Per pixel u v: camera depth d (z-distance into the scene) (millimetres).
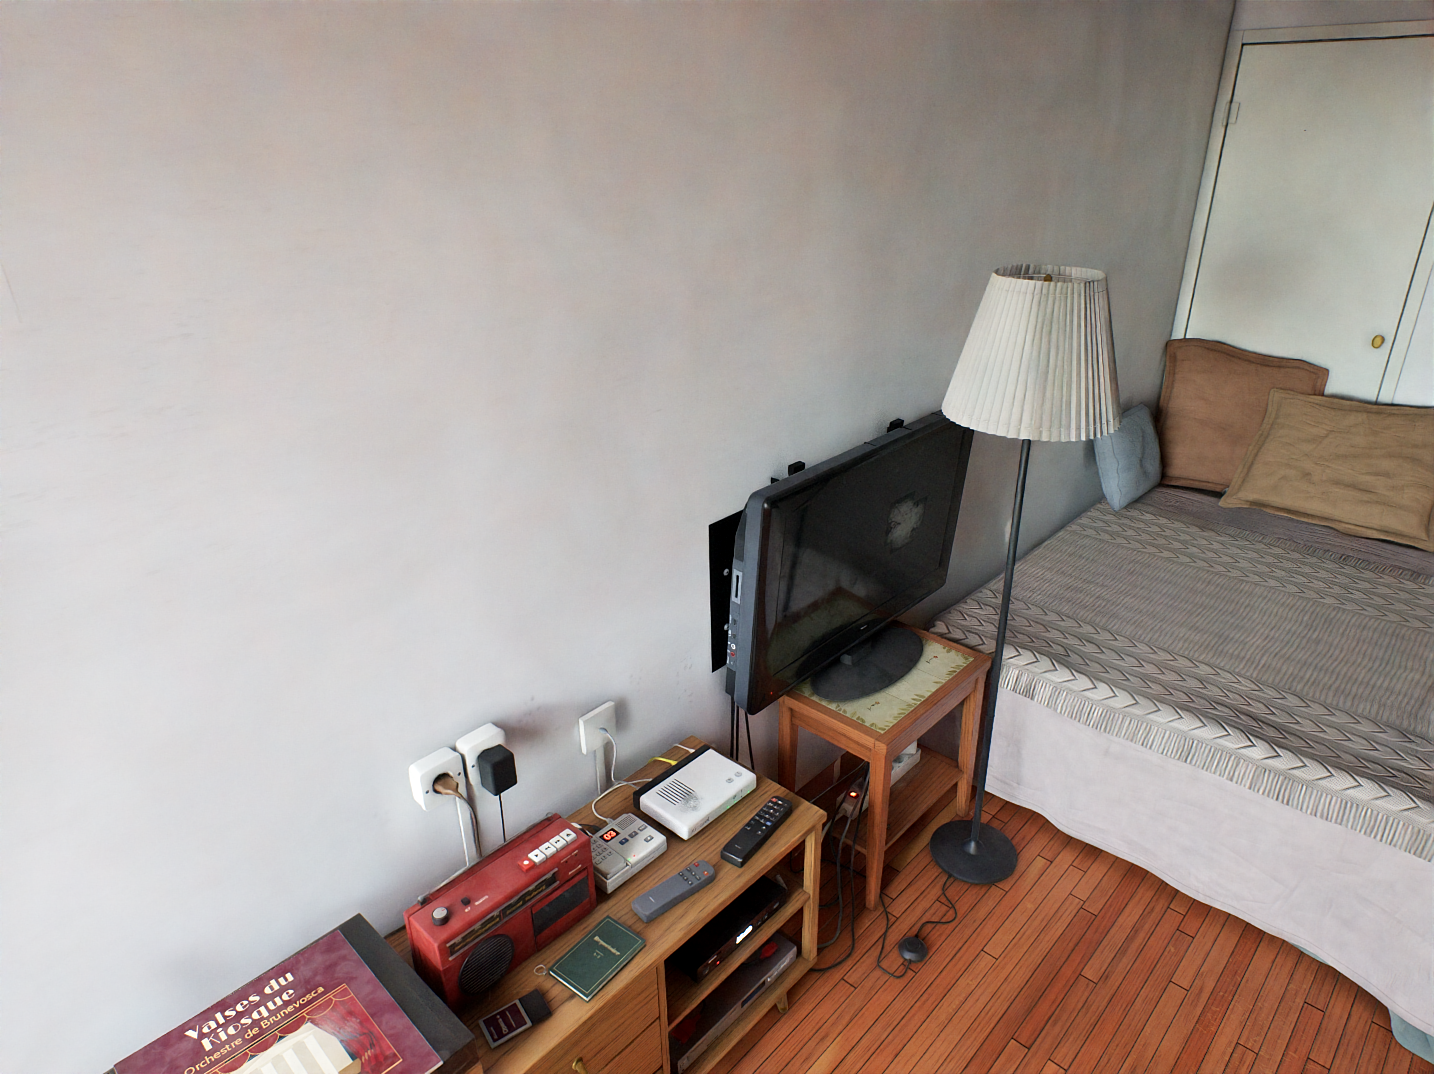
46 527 1076
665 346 1726
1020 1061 1957
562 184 1463
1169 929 2258
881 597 2370
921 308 2349
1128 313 3413
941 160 2229
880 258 2156
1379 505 3186
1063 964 2172
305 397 1257
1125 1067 1940
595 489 1697
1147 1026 2024
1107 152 2898
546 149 1424
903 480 2230
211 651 1259
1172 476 3752
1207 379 3668
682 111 1600
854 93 1923
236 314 1163
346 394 1298
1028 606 2810
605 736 1889
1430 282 3215
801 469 2060
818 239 1969
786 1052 1983
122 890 1260
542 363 1531
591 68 1443
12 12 931
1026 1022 2038
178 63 1045
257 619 1294
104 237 1040
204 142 1086
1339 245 3358
